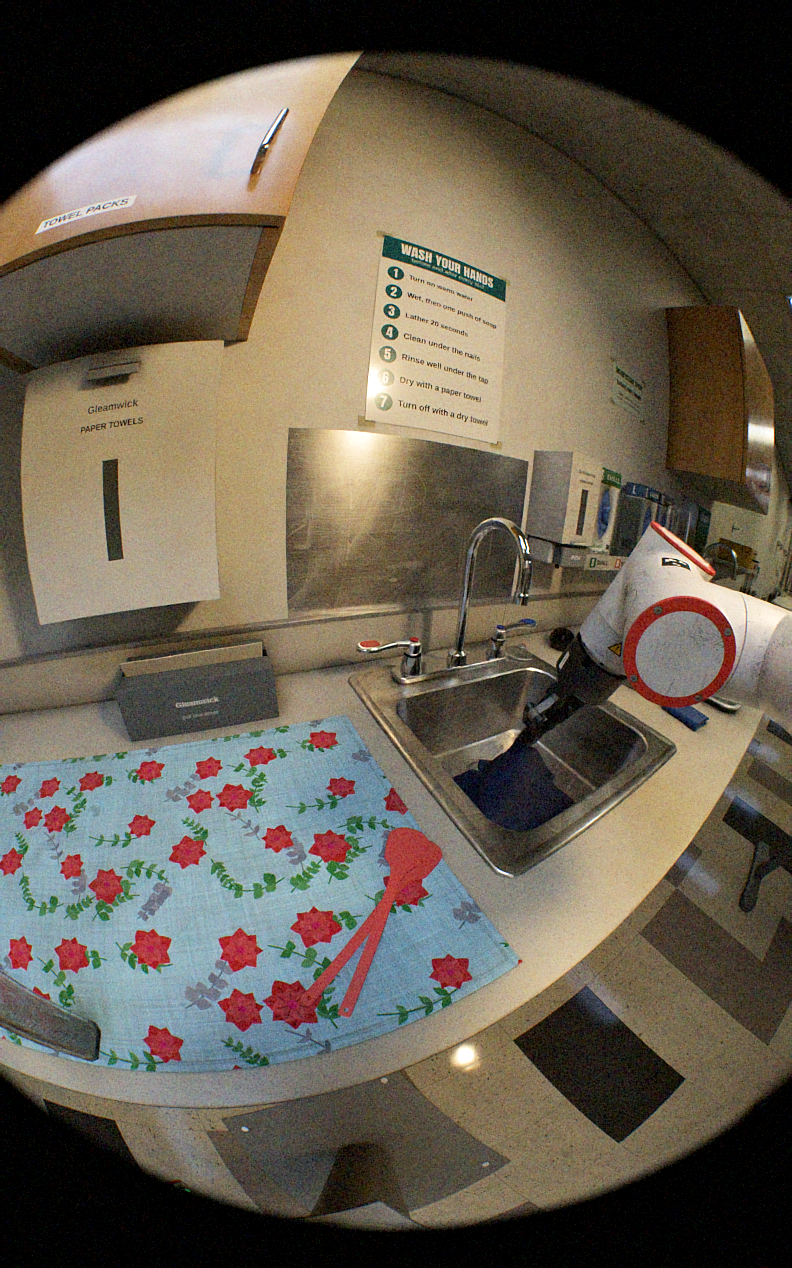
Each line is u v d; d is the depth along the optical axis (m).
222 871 0.279
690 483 1.135
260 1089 0.095
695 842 1.139
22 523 0.336
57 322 0.163
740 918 0.699
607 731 0.588
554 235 0.473
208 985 0.170
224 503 0.503
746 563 1.292
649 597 0.195
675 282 0.689
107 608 0.379
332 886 0.286
